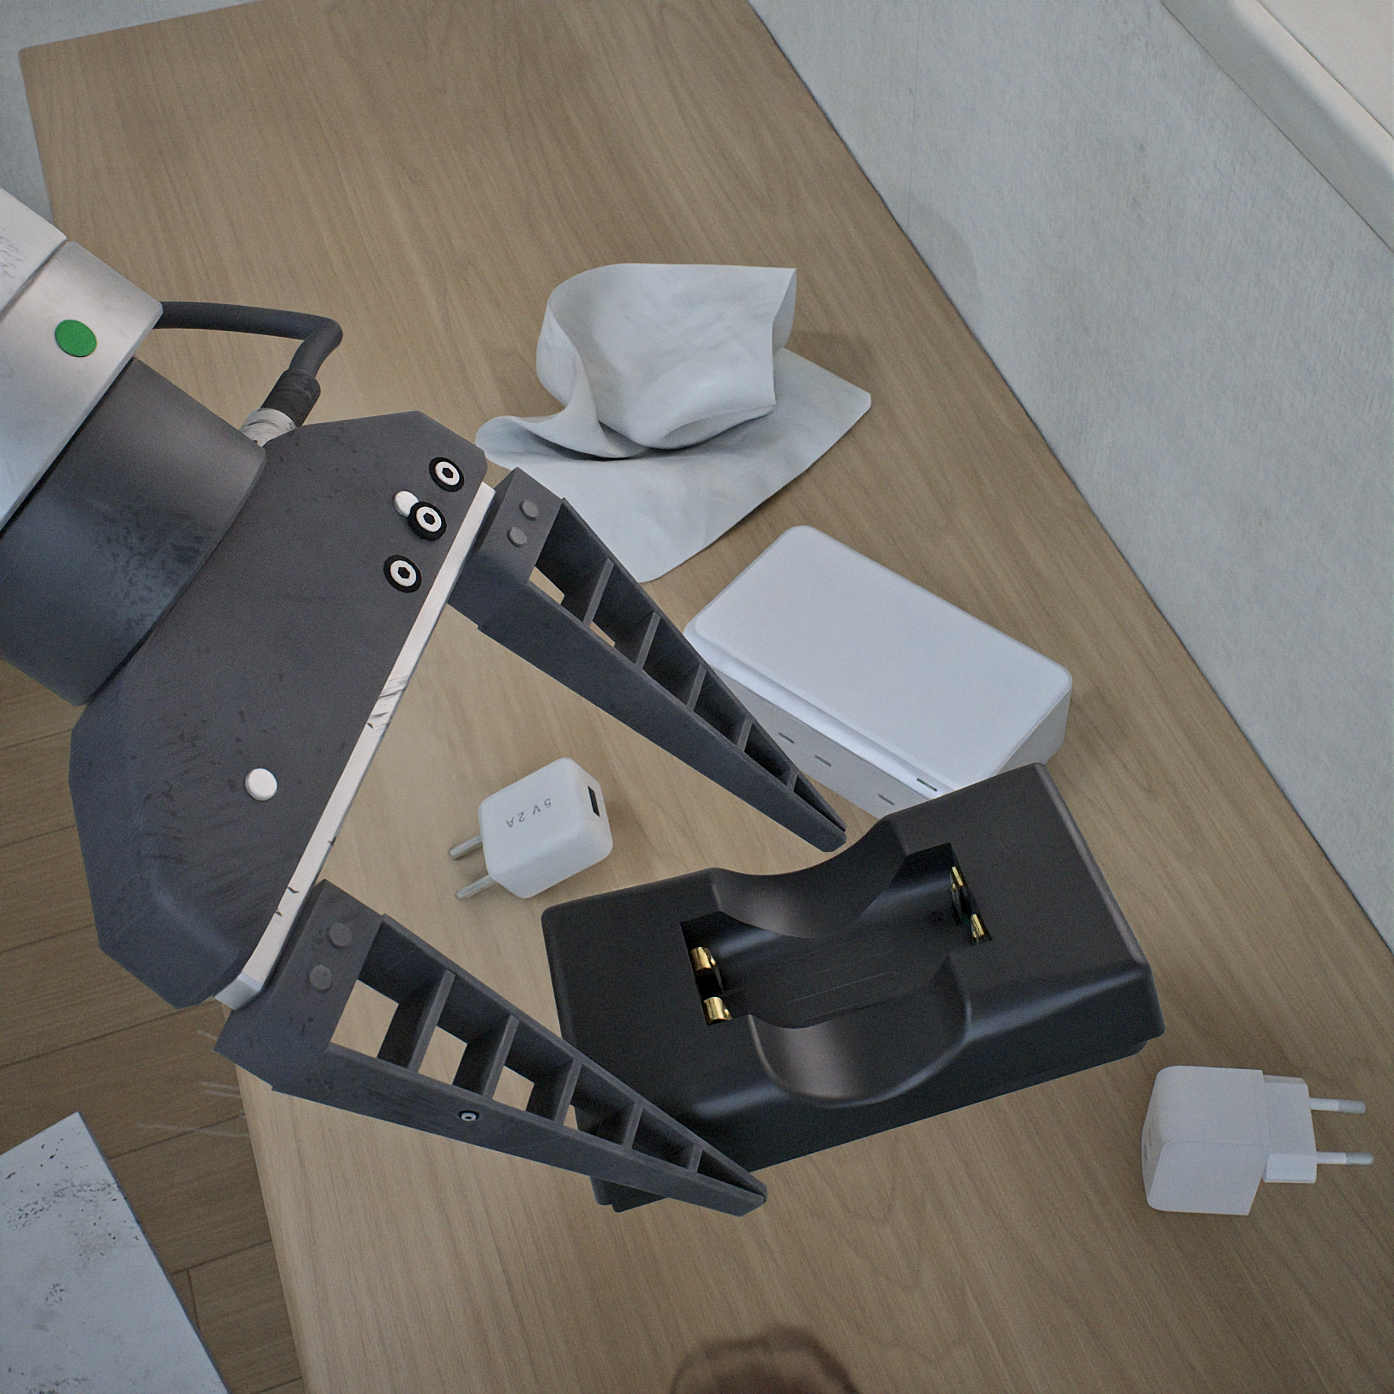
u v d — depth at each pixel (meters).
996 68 0.883
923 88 0.969
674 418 0.895
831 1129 0.395
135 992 1.586
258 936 0.337
